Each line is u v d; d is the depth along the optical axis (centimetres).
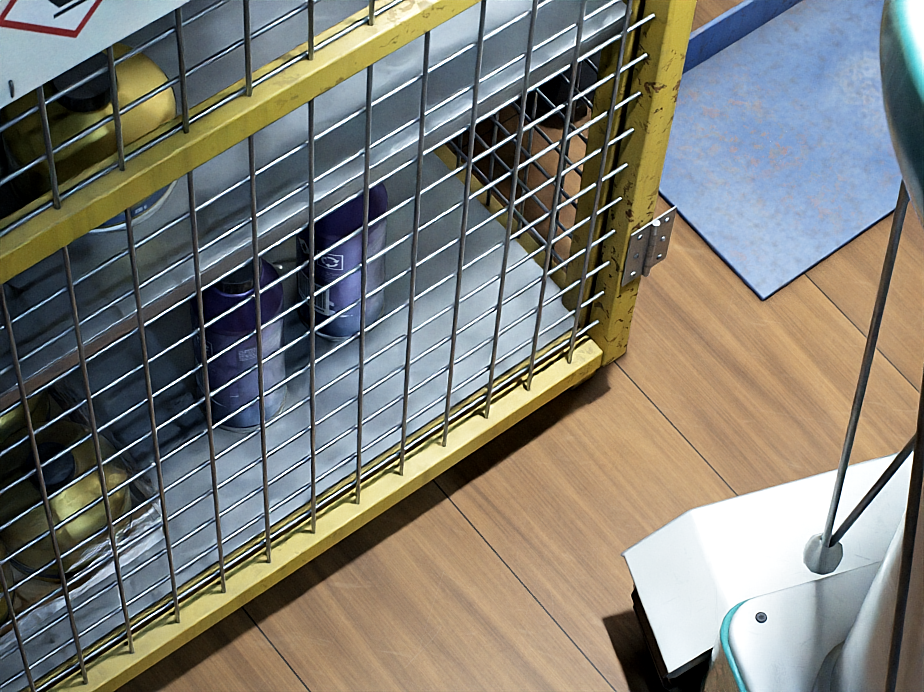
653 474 199.3
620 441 200.7
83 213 128.4
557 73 155.0
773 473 199.8
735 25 218.9
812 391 204.0
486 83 156.5
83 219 128.8
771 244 210.6
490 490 197.9
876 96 219.4
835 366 205.4
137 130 145.0
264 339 177.1
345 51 134.1
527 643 191.1
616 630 192.0
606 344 191.8
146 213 149.6
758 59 220.8
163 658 188.9
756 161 215.0
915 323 208.0
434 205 199.1
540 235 194.7
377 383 172.1
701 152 215.2
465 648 190.6
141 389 189.1
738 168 214.5
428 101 155.5
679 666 177.4
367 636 190.8
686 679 187.0
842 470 156.6
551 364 192.0
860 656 153.8
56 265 147.9
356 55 134.9
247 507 184.3
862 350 206.3
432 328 193.1
